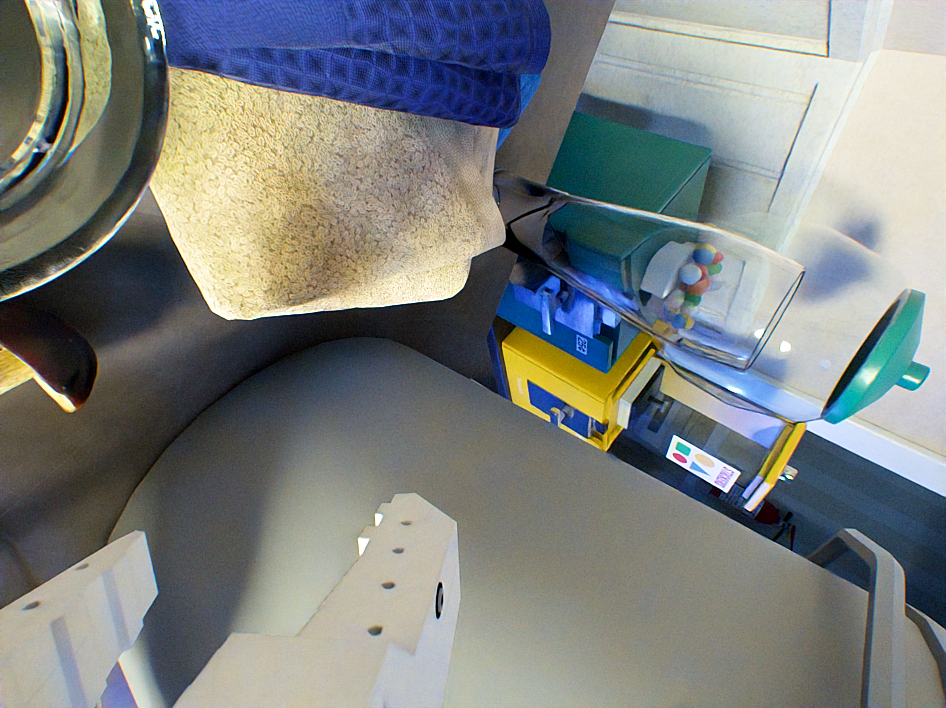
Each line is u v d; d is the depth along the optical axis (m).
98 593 0.084
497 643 0.132
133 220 0.154
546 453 0.191
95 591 0.084
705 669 0.125
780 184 0.589
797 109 0.533
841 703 0.121
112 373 0.171
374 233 0.139
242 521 0.171
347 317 0.243
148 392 0.184
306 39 0.100
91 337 0.160
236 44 0.097
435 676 0.075
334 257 0.135
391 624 0.067
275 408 0.198
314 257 0.132
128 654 0.186
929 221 0.532
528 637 0.132
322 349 0.231
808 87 0.513
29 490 0.169
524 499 0.166
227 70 0.105
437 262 0.161
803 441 2.314
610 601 0.138
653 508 0.173
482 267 0.311
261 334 0.210
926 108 0.471
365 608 0.071
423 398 0.208
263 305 0.131
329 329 0.238
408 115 0.140
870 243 0.584
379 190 0.139
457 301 0.308
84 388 0.134
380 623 0.067
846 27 0.420
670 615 0.135
